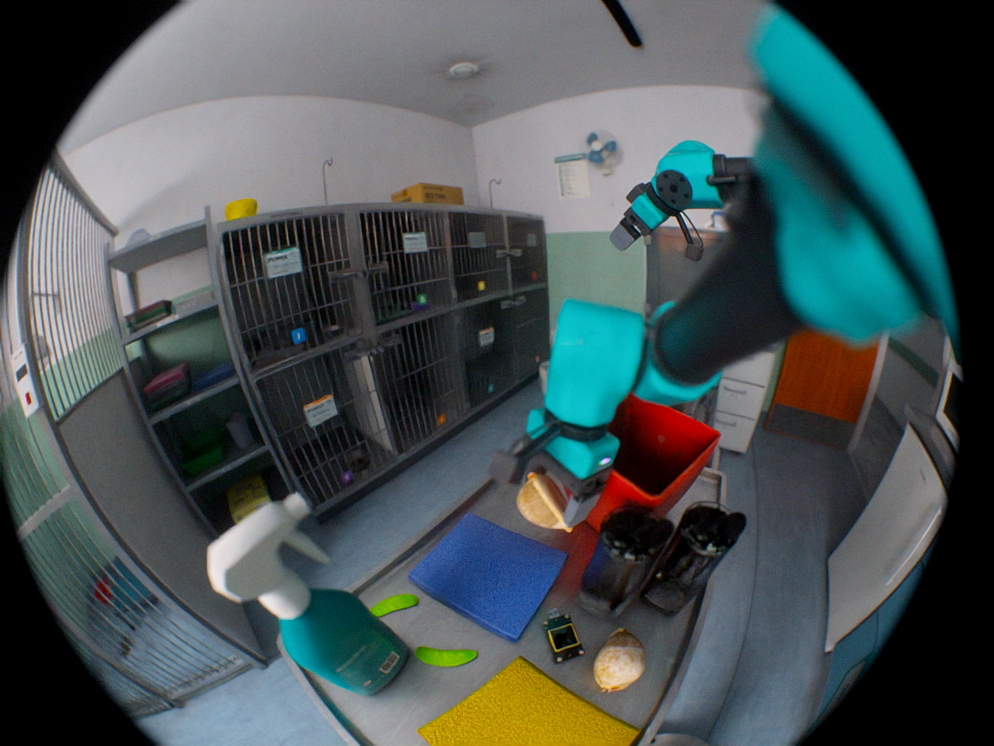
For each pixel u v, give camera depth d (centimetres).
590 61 107.5
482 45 98.7
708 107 103.0
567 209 221.0
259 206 128.0
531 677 21.1
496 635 27.7
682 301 13.7
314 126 131.9
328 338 134.7
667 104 122.9
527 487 33.3
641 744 9.5
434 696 20.1
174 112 50.9
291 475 121.0
